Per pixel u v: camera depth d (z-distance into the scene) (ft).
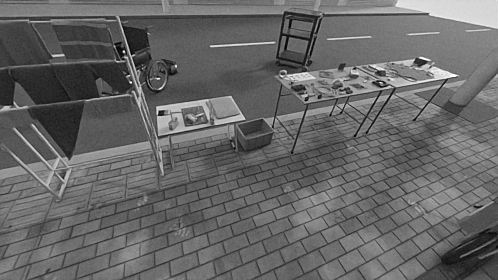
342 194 6.279
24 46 4.078
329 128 8.896
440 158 7.822
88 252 4.666
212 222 5.367
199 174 6.563
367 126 9.196
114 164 6.687
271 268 4.621
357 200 6.140
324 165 7.178
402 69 8.349
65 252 4.640
